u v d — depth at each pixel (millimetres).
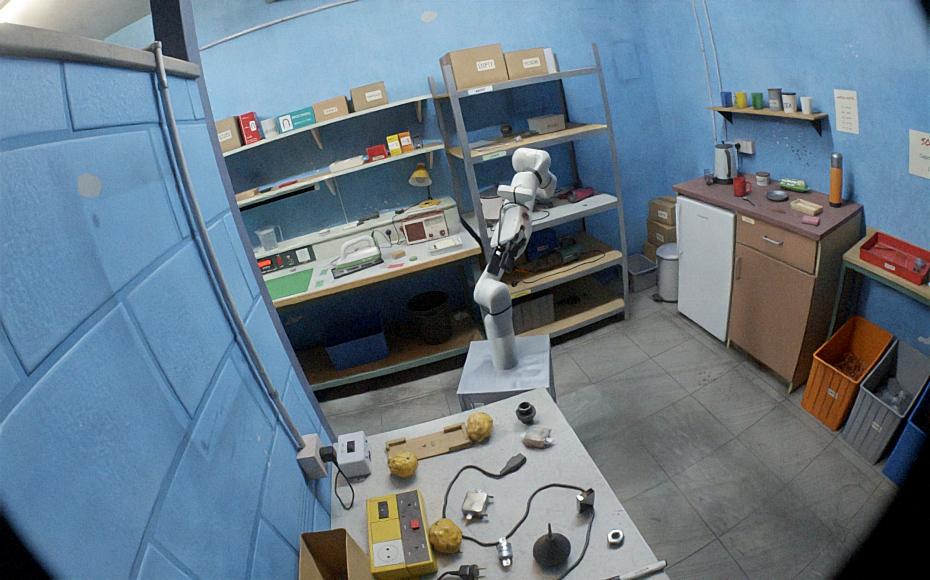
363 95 2319
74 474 200
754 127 1967
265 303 907
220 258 704
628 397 1946
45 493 154
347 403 2465
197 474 396
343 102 2341
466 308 3005
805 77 1453
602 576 497
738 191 1809
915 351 874
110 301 355
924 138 784
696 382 1856
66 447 207
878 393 994
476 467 841
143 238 458
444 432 978
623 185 3012
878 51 919
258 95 2416
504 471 803
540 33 2617
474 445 919
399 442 962
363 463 864
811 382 1289
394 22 2449
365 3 2383
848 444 985
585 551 560
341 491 835
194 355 509
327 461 772
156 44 524
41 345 224
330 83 2483
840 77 1217
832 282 1319
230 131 2241
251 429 602
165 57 568
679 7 2237
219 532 373
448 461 884
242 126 2275
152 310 437
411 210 2422
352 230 2535
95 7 1563
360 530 715
